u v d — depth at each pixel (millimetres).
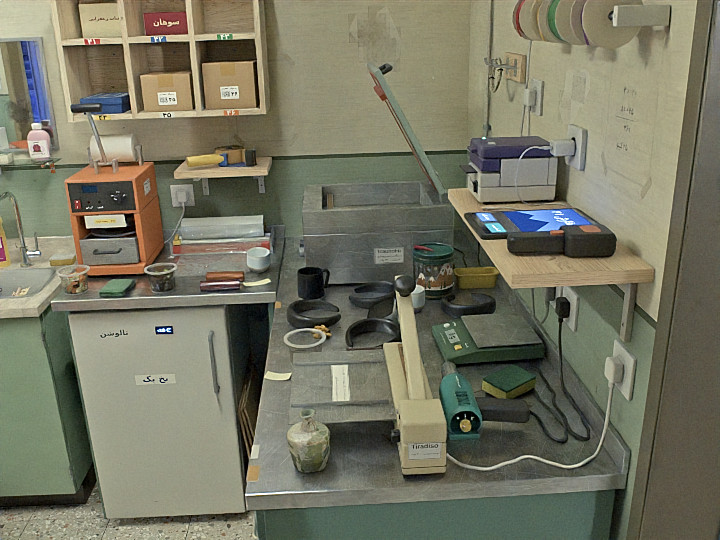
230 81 2281
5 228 2617
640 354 1191
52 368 2332
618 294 1275
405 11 2430
